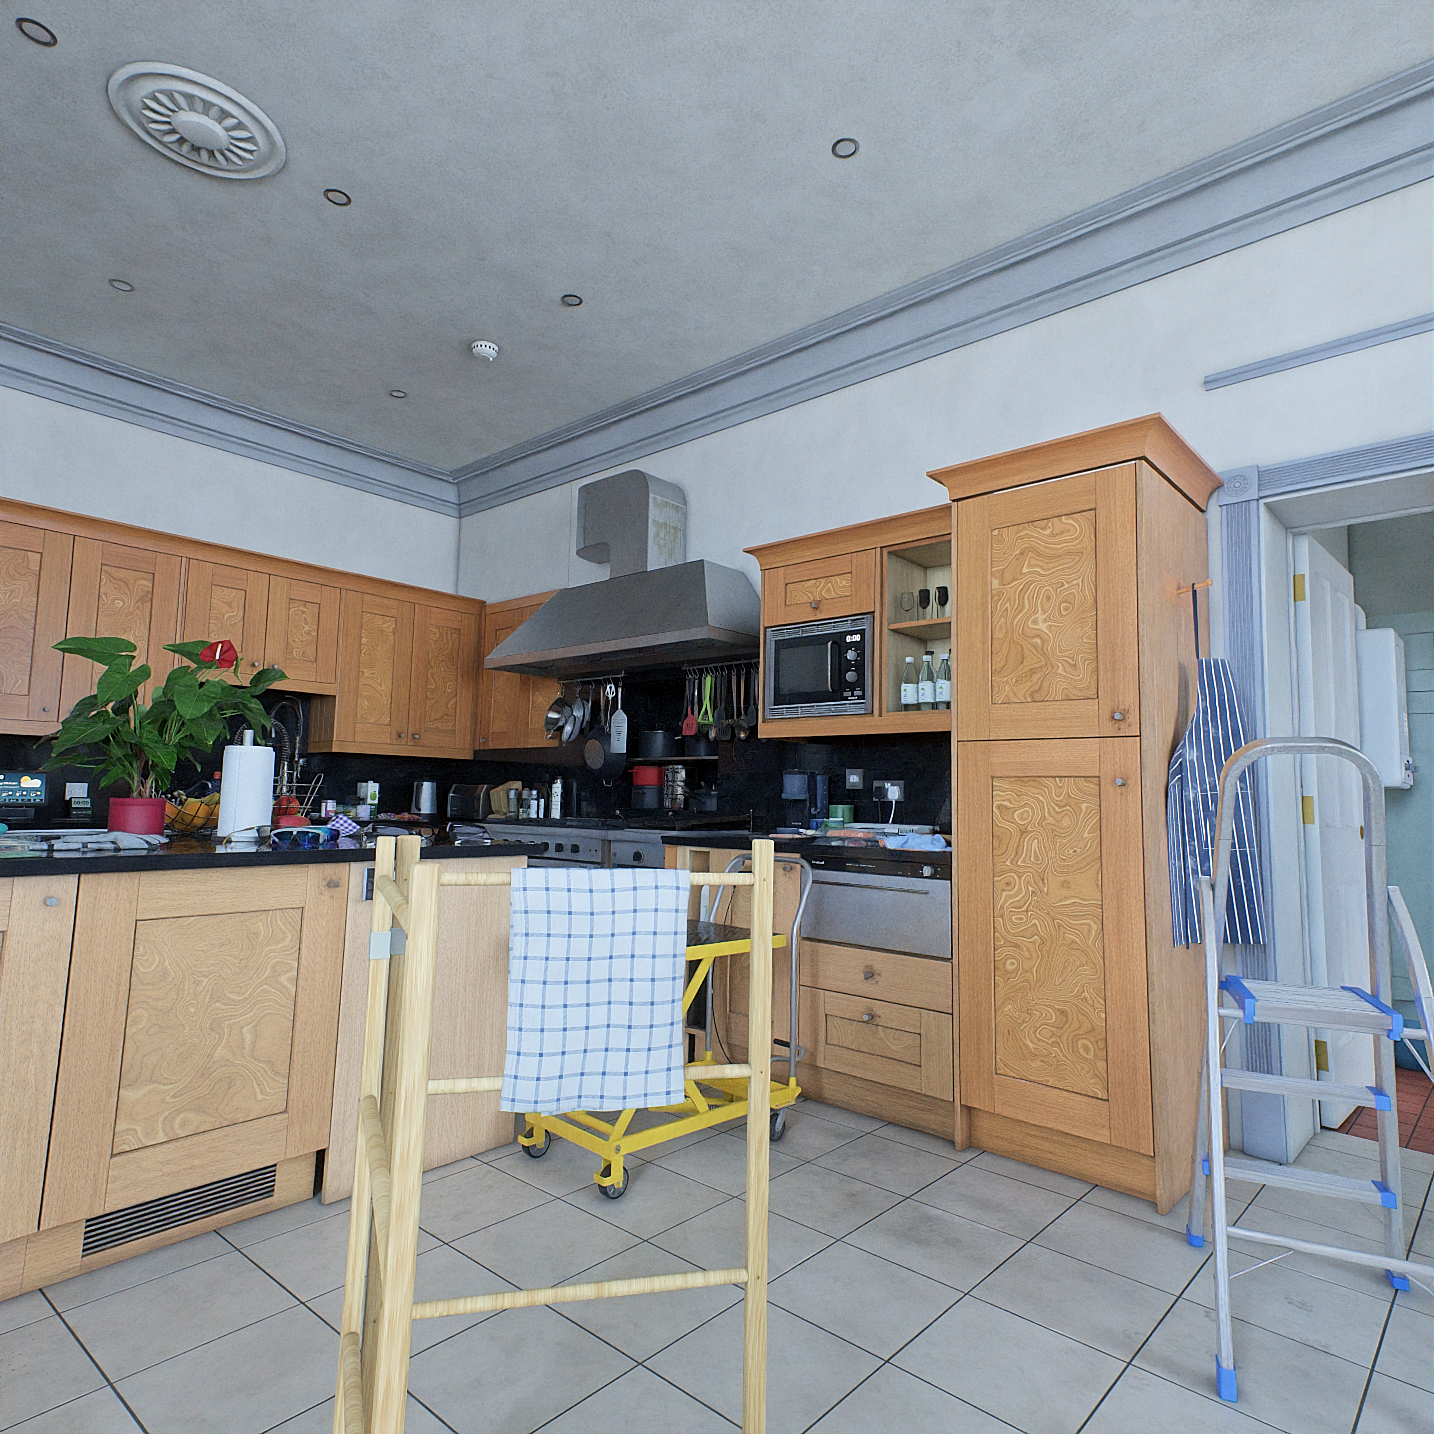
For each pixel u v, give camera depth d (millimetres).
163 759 2581
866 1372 1736
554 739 5404
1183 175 3108
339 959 2431
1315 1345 1894
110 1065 2046
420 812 5628
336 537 5683
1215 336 3192
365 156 3114
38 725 4249
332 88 2832
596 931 1299
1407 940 1886
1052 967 2689
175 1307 1925
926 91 2775
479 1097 2730
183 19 2620
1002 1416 1631
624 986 1295
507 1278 2034
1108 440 2687
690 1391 1668
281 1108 2316
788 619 3869
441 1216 2322
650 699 5269
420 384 4774
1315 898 3241
